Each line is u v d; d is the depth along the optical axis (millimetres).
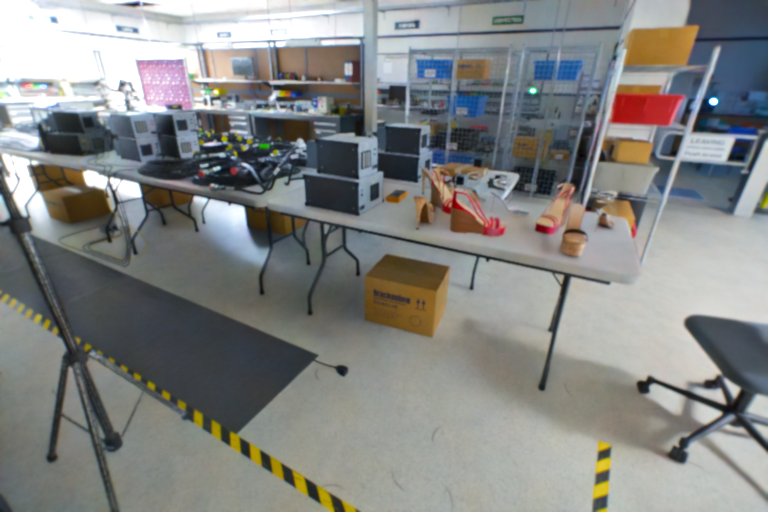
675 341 2155
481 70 4031
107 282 2621
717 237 3688
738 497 1336
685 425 1618
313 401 1702
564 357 2010
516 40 7157
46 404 1658
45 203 3763
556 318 1767
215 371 1858
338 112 5575
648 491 1350
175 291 2561
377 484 1355
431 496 1319
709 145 4296
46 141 3219
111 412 1625
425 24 7805
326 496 1309
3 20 7580
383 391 1765
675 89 7696
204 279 2722
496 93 7661
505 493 1334
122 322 2216
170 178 2437
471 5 7290
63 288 2559
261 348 2000
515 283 2753
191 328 2165
